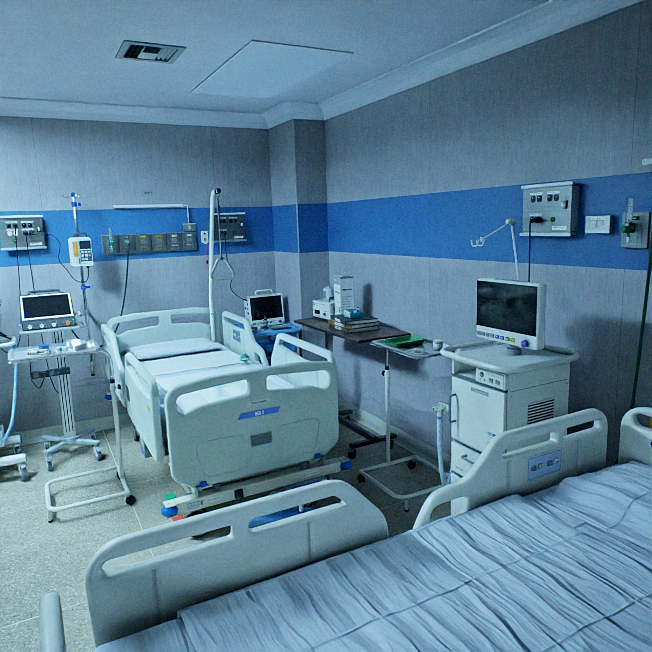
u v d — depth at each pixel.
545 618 1.358
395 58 3.347
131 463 3.996
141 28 2.703
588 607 1.390
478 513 1.845
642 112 2.327
